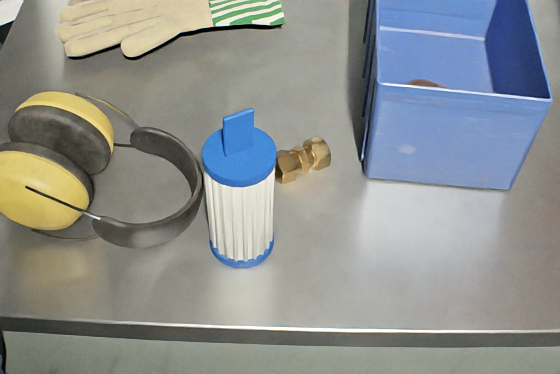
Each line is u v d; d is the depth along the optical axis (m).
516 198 0.665
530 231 0.641
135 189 0.657
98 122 0.623
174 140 0.644
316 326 0.575
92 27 0.760
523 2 0.666
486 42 0.800
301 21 0.820
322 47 0.792
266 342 0.590
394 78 0.758
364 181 0.672
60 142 0.620
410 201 0.658
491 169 0.645
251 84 0.750
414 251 0.624
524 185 0.675
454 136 0.615
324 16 0.828
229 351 0.775
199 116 0.718
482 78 0.764
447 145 0.625
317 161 0.660
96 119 0.622
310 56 0.781
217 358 0.769
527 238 0.636
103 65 0.764
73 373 0.750
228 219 0.559
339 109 0.731
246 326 0.573
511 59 0.696
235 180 0.515
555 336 0.582
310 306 0.586
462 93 0.574
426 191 0.667
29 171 0.566
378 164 0.654
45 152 0.578
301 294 0.593
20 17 0.817
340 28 0.814
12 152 0.574
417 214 0.649
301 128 0.712
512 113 0.585
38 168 0.569
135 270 0.602
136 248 0.617
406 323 0.579
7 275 0.594
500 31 0.744
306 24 0.817
